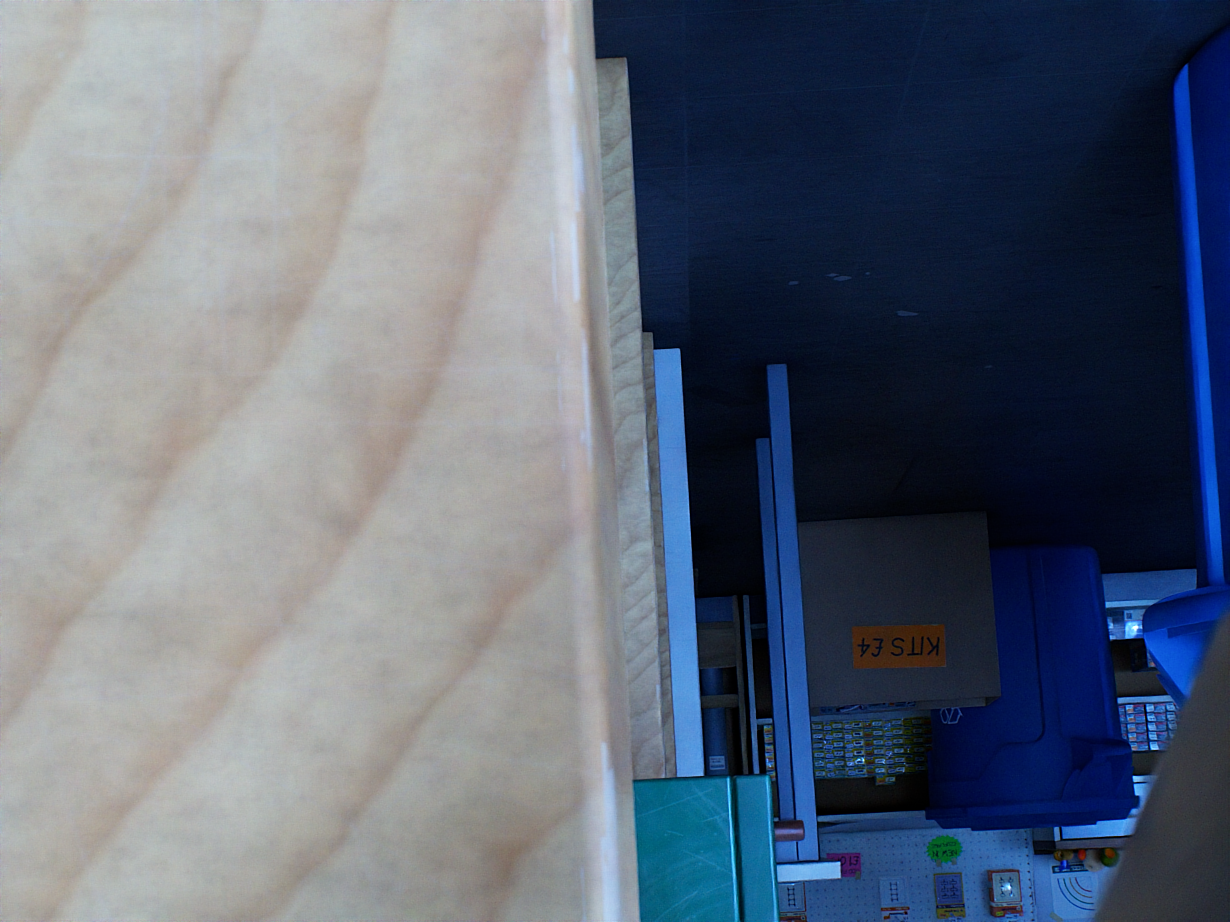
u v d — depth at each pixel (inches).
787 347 129.88
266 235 7.79
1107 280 117.64
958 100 87.08
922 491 188.70
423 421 7.65
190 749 7.48
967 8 77.29
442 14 7.91
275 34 7.93
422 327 7.71
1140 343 133.83
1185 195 81.51
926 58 82.11
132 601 7.58
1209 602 72.56
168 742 7.49
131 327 7.76
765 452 158.97
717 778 29.48
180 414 7.69
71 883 7.42
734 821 29.42
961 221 104.62
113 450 7.68
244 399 7.69
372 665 7.50
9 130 7.91
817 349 130.84
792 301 118.67
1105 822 252.92
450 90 7.86
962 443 165.85
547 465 7.60
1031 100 87.54
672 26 77.54
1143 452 174.30
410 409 7.66
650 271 110.86
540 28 7.88
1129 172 98.05
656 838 29.36
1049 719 223.29
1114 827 252.77
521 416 7.63
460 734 7.45
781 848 129.17
